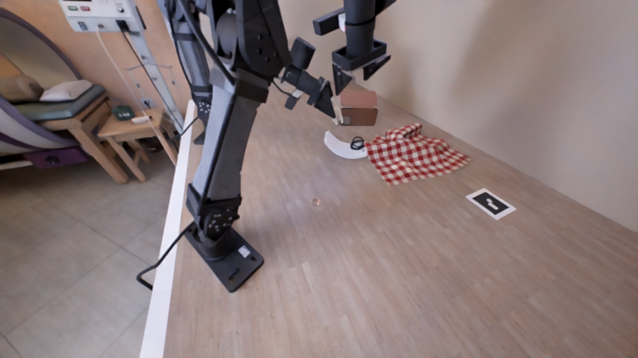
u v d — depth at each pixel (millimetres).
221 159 280
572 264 392
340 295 340
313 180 562
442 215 477
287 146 695
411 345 292
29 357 813
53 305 949
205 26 903
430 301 336
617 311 333
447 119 787
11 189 1511
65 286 1012
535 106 549
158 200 1458
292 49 549
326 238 423
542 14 498
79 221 1307
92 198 1459
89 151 1356
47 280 1032
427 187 551
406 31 859
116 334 871
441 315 322
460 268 380
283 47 248
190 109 923
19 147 1183
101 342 851
